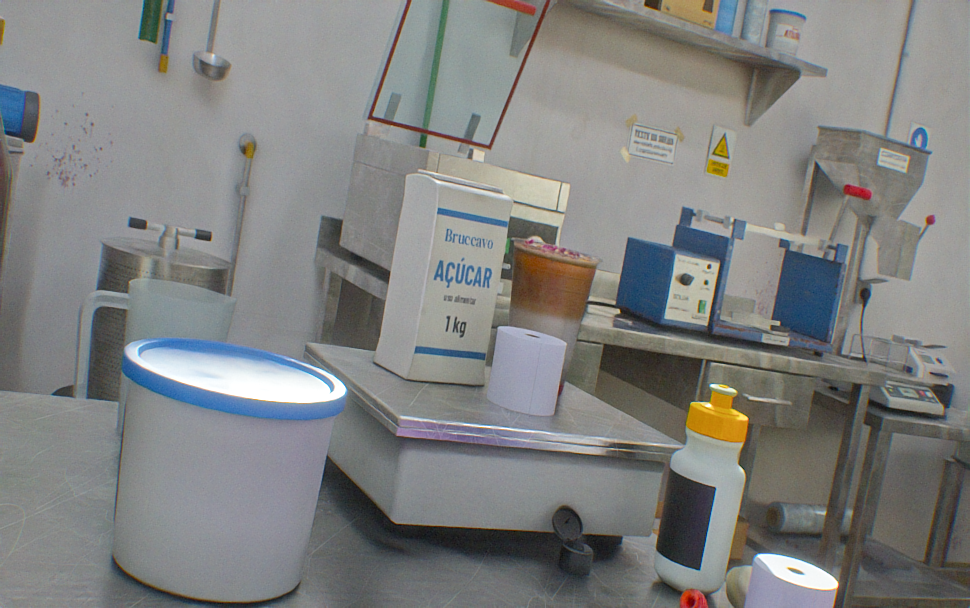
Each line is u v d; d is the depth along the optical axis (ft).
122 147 9.795
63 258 9.719
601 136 12.075
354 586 2.626
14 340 9.643
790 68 12.249
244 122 10.256
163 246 8.742
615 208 12.313
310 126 10.552
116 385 8.434
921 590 12.574
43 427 3.236
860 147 12.459
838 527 11.512
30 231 9.559
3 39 9.219
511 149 11.590
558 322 3.559
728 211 13.057
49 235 9.635
